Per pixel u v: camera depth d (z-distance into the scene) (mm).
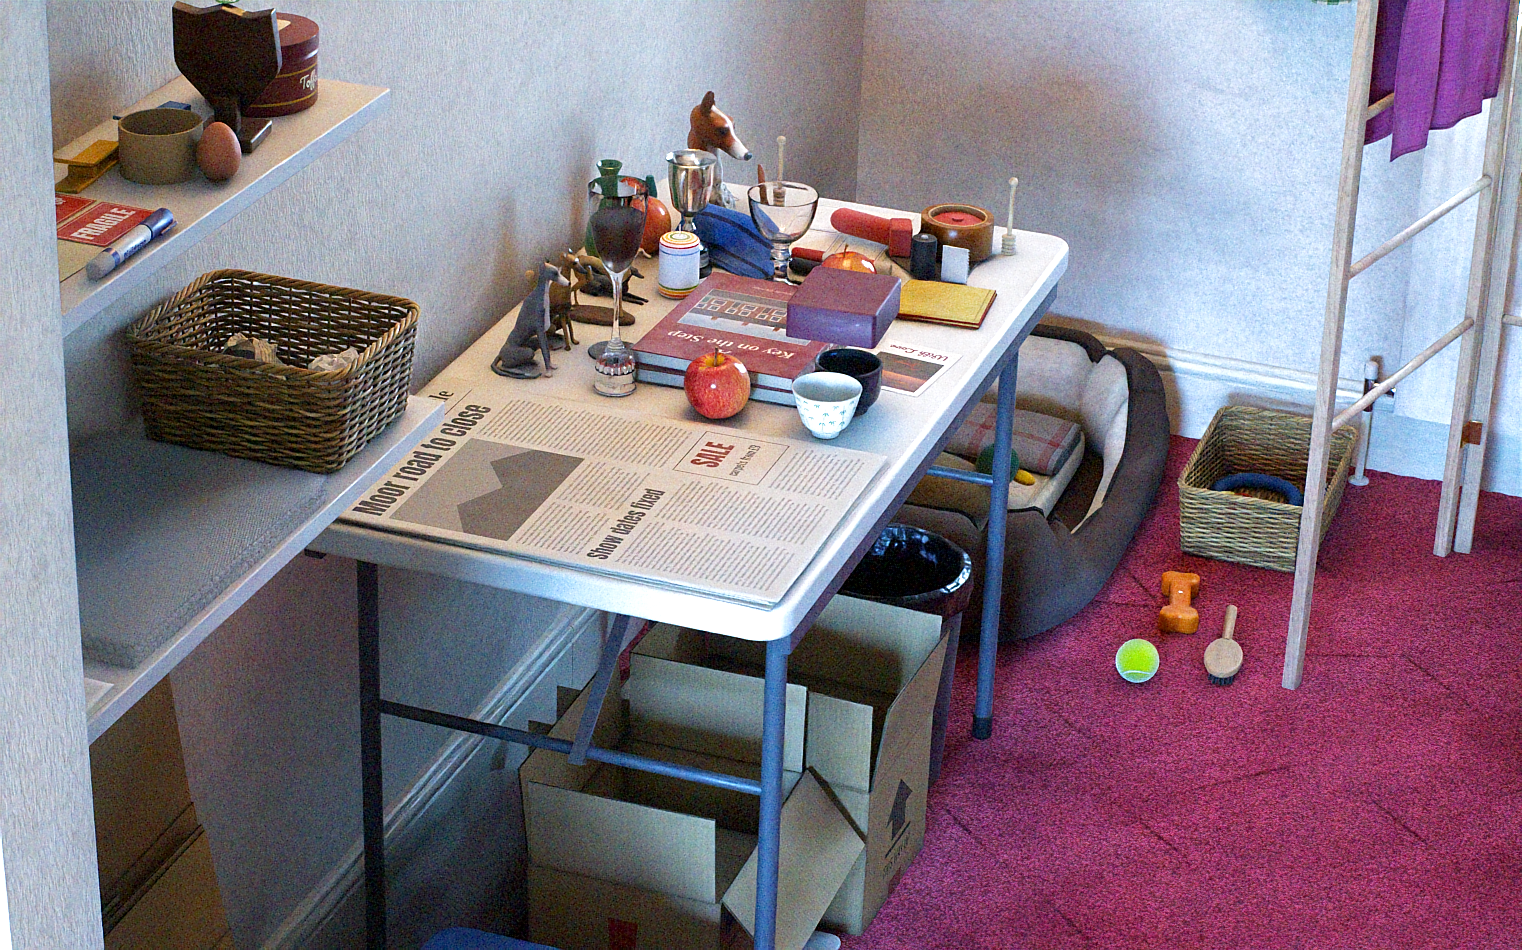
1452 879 4469
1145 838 4548
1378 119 4693
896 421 3995
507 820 4537
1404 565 5335
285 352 3478
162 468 3303
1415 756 4773
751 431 3955
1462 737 4827
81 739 2258
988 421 5471
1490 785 4702
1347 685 4963
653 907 3952
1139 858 4500
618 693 4231
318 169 3725
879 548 4658
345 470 3314
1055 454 5384
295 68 3247
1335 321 4681
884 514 3884
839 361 4039
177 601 3048
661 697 4226
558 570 3614
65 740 2236
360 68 3782
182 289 3462
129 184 3076
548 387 4051
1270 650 5057
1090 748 4769
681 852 3894
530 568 3622
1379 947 4312
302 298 3453
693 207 4344
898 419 4001
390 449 3363
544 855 3969
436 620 4303
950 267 4380
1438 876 4475
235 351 3415
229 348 3427
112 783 3458
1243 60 5454
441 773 4363
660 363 4064
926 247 4377
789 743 4190
